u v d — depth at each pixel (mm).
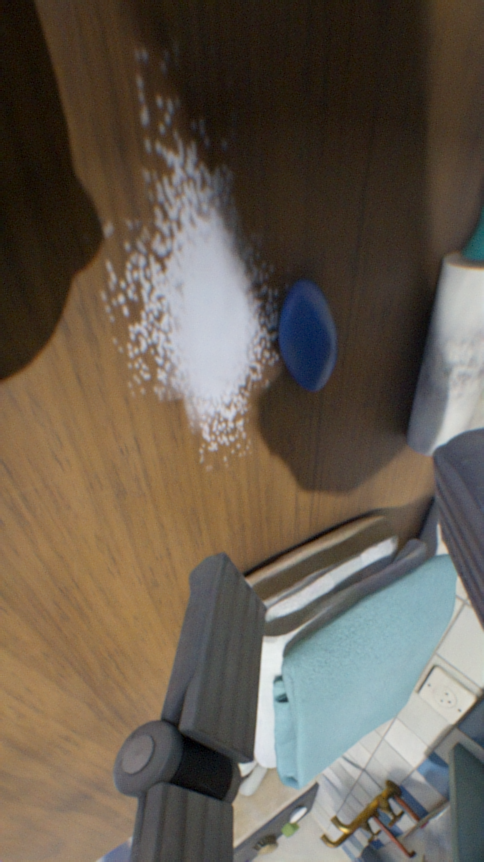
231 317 169
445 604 330
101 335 146
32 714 252
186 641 81
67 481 172
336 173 159
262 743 400
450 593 327
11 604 193
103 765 347
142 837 59
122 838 488
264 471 240
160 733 69
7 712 237
